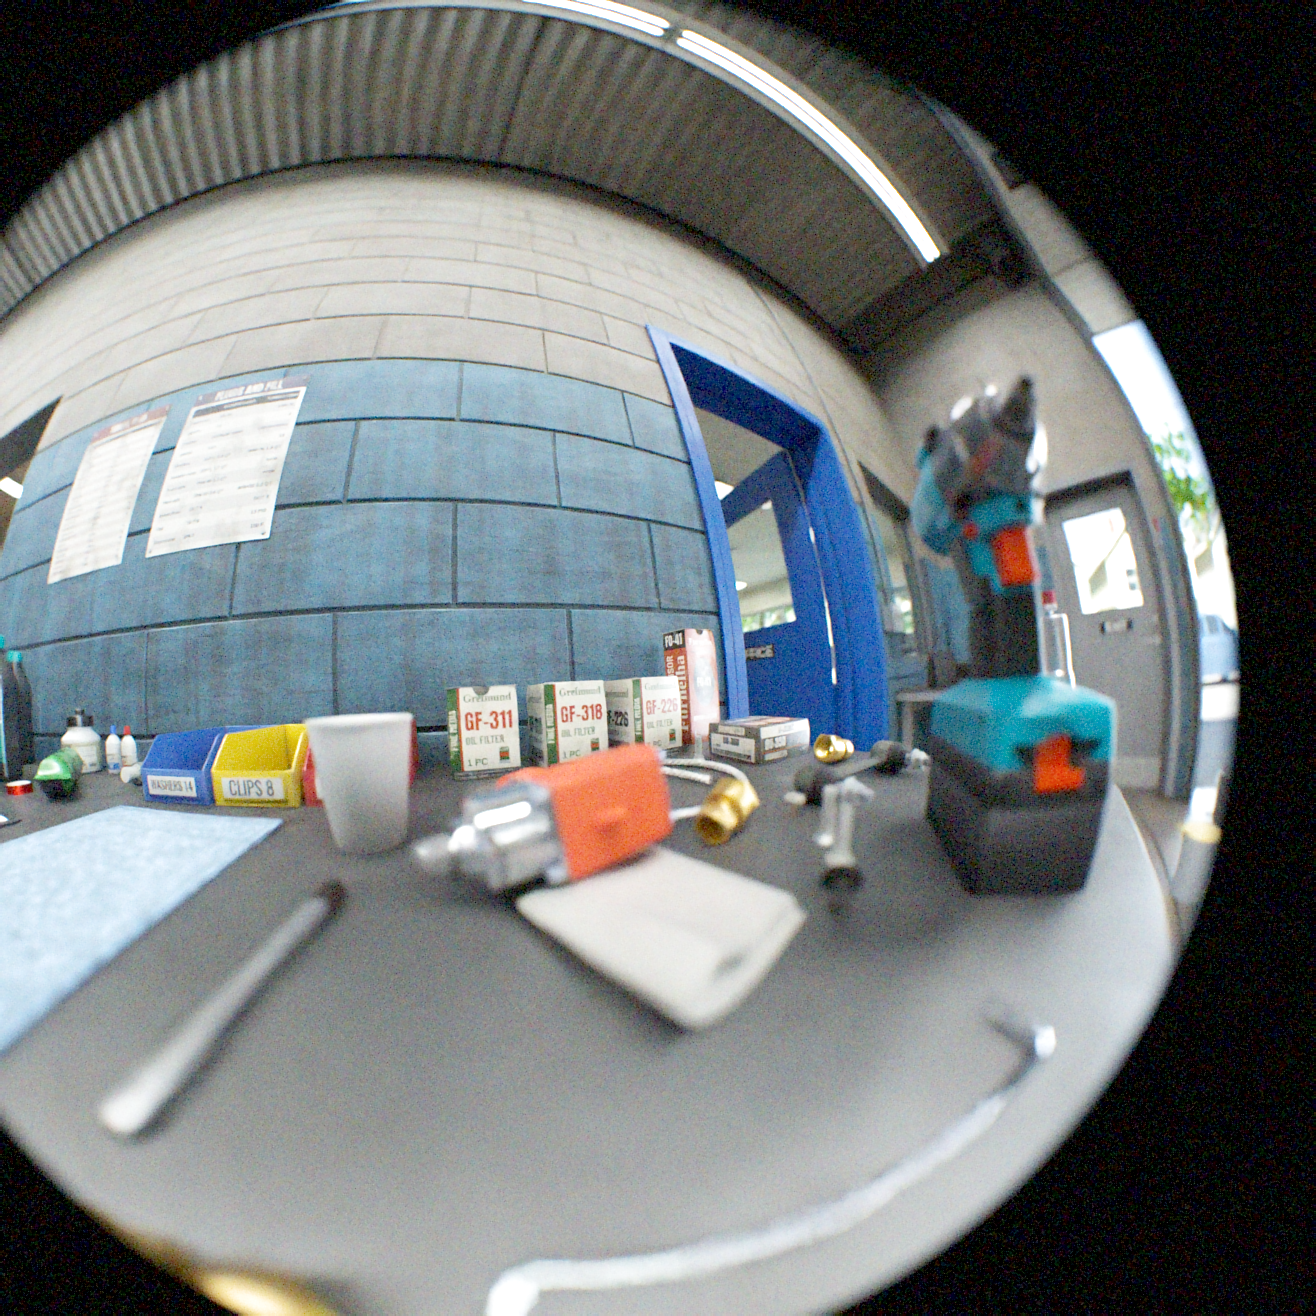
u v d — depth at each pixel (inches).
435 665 20.52
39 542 9.59
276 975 3.10
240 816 9.19
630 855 6.90
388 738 8.00
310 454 18.49
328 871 6.55
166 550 15.05
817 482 42.74
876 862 4.51
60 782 5.91
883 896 3.53
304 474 18.38
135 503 13.88
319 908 4.63
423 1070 2.15
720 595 26.71
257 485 17.28
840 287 46.21
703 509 27.06
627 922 3.92
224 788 9.96
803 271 46.84
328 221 17.37
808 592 47.59
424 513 20.72
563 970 3.90
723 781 8.30
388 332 20.18
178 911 3.64
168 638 15.21
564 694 16.80
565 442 24.05
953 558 4.14
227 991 2.24
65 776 6.14
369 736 7.60
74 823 4.58
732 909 4.38
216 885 4.91
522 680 21.99
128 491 13.48
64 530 10.91
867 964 2.44
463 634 21.10
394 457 20.27
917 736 43.34
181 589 15.57
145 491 14.15
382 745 7.86
